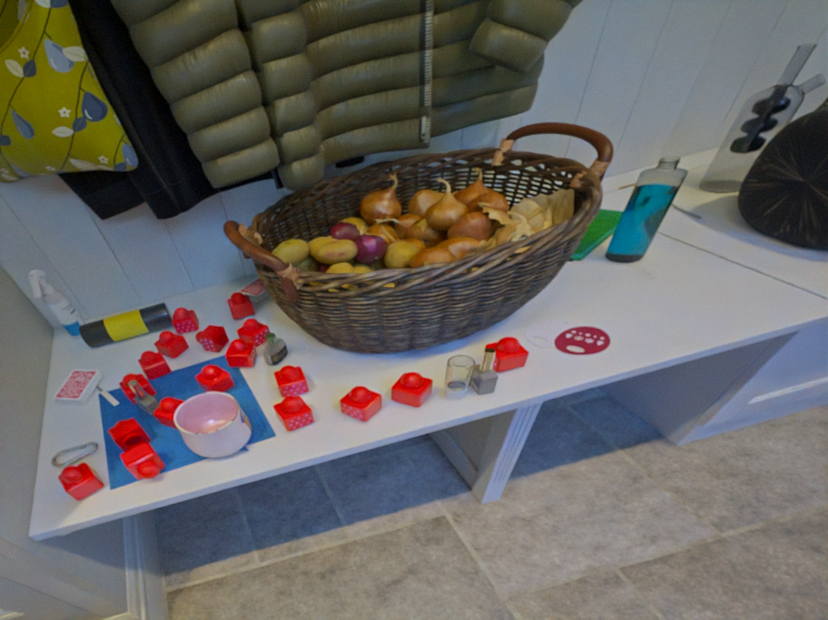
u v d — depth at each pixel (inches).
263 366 32.95
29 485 28.40
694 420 38.84
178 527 45.65
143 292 42.03
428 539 39.79
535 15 26.42
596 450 42.81
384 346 29.47
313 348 33.33
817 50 38.10
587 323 29.67
